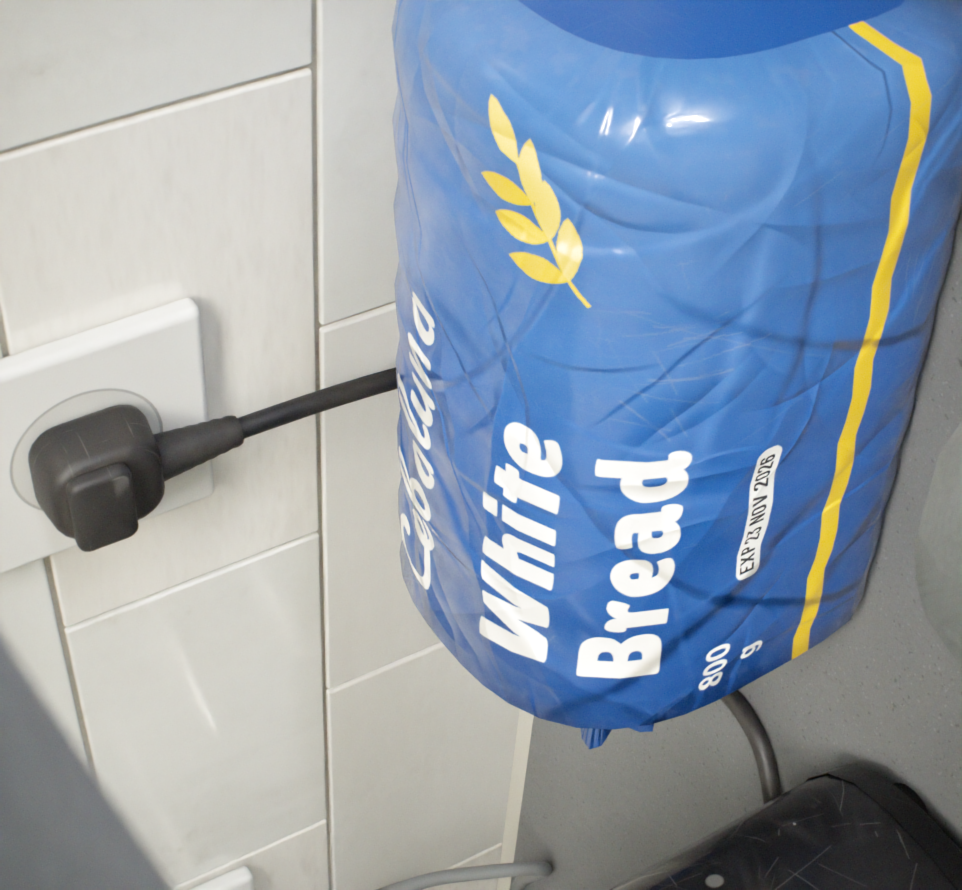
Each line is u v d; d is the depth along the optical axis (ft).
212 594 2.012
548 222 1.175
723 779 2.114
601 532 1.355
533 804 2.750
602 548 1.367
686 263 1.176
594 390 1.256
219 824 2.373
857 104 1.155
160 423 1.725
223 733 2.223
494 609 1.485
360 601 2.188
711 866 1.650
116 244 1.576
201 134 1.542
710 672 1.522
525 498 1.364
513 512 1.380
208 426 1.707
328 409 1.771
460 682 2.460
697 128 1.110
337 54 1.565
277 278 1.720
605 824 2.508
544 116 1.127
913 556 1.600
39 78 1.405
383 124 1.656
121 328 1.623
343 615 2.189
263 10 1.484
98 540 1.661
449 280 1.299
